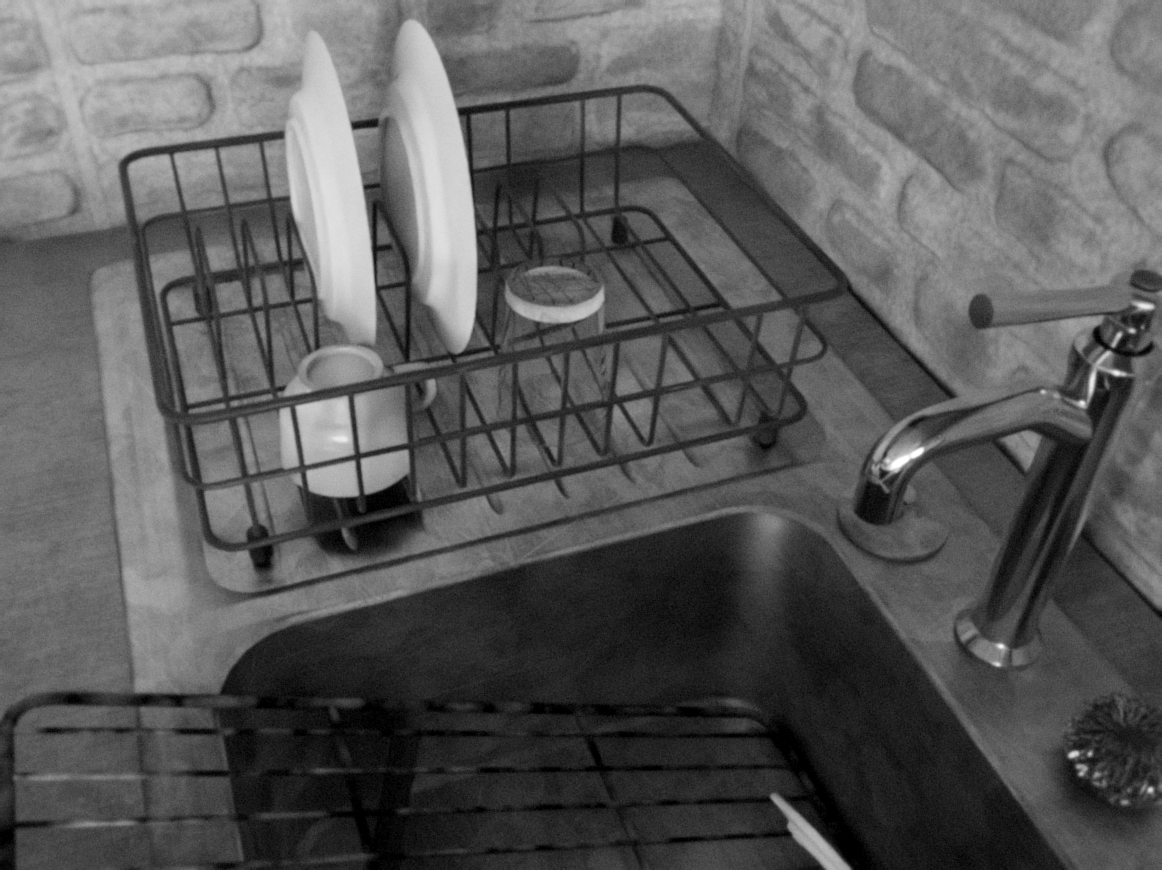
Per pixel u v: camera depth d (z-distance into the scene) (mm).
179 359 815
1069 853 547
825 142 904
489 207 973
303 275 900
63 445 737
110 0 837
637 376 817
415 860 716
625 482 737
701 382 693
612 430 775
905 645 642
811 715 755
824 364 828
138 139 908
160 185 932
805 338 850
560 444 688
